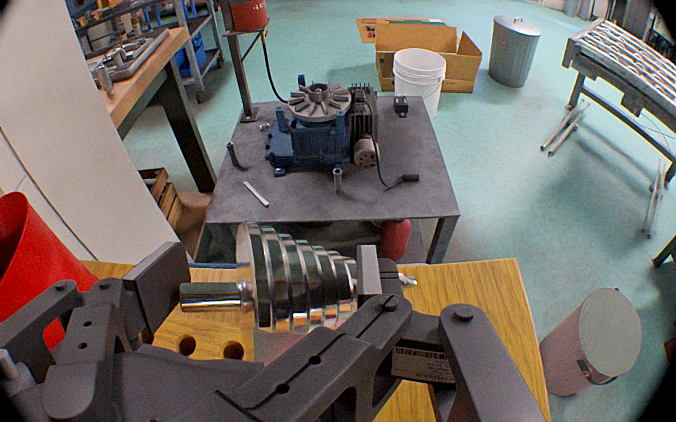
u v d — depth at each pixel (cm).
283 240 12.5
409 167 84.1
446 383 7.3
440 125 192.1
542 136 183.0
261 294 10.2
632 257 119.3
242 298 12.2
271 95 225.0
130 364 5.7
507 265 29.0
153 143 201.3
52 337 19.0
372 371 6.4
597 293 80.3
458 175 164.3
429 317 8.2
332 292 12.1
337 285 12.4
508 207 148.4
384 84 215.0
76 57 35.9
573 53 122.9
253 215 77.0
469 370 5.6
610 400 79.0
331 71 242.5
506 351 5.9
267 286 10.4
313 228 114.0
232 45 84.7
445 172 82.3
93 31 354.1
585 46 115.6
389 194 78.6
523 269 125.9
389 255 102.4
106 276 30.6
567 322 85.5
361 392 6.1
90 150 42.0
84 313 6.3
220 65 259.8
